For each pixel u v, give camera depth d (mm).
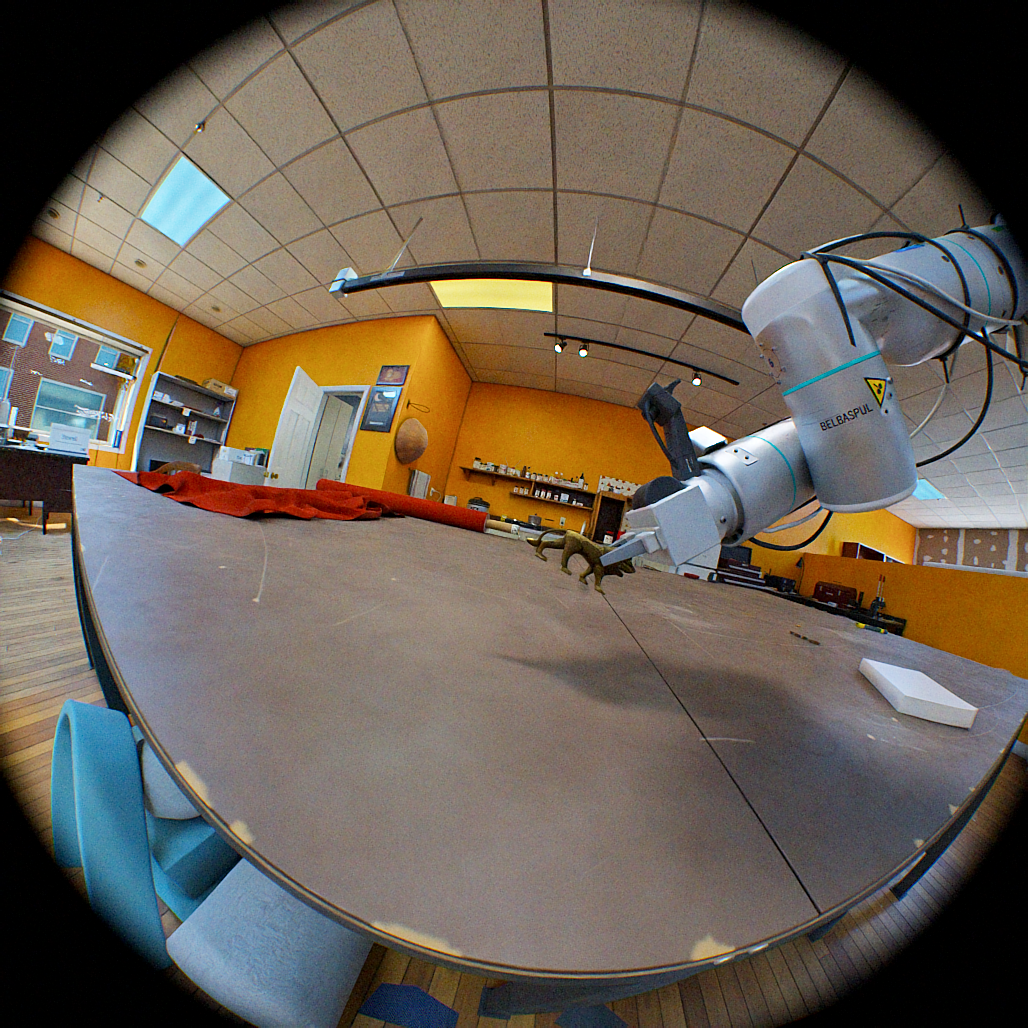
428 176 840
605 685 218
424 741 120
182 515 314
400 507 1668
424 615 293
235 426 2757
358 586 320
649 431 3593
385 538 711
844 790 60
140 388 1395
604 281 1015
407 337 2389
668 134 417
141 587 109
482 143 637
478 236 1342
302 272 1553
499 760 118
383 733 116
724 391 2448
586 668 246
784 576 3306
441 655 218
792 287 102
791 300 108
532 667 232
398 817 71
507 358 3084
